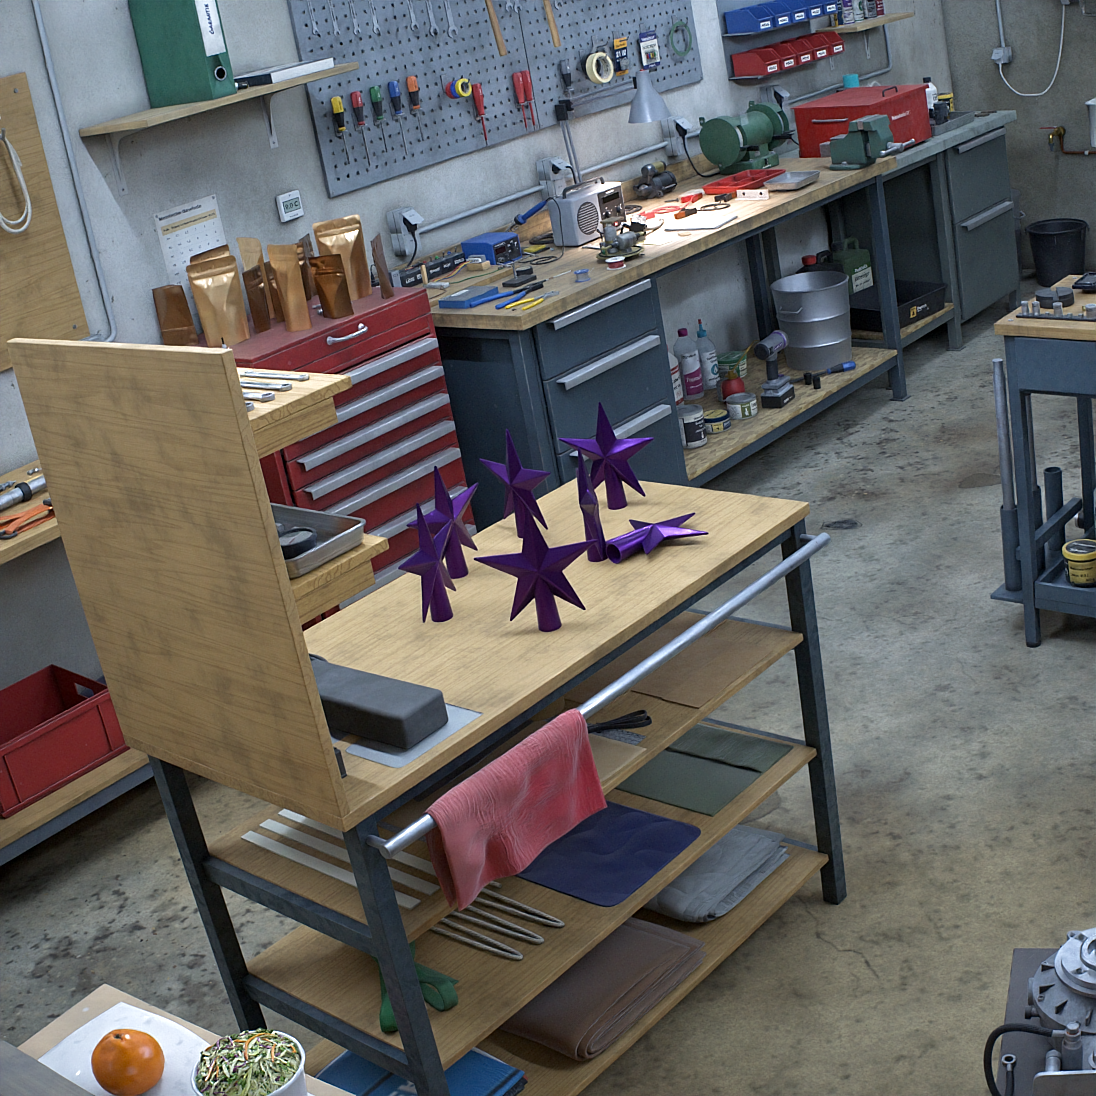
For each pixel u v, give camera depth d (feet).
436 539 8.379
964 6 22.526
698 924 9.422
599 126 17.481
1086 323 11.286
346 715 7.316
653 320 15.120
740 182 17.400
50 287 12.710
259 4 13.899
